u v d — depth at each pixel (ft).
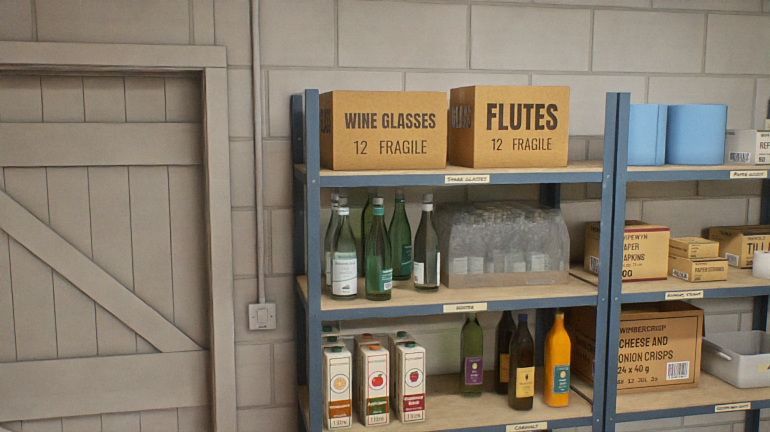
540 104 6.795
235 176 7.408
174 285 7.998
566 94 6.847
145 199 7.811
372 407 6.728
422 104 6.502
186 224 7.939
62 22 6.868
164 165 7.807
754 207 8.807
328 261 6.894
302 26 7.357
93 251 7.765
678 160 7.314
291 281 7.679
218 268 7.444
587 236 7.796
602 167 6.899
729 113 8.565
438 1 7.639
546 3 7.893
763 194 8.787
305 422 7.012
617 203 6.829
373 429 6.694
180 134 7.738
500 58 7.858
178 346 8.037
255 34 7.200
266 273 7.612
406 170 6.442
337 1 7.406
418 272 6.831
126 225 7.803
